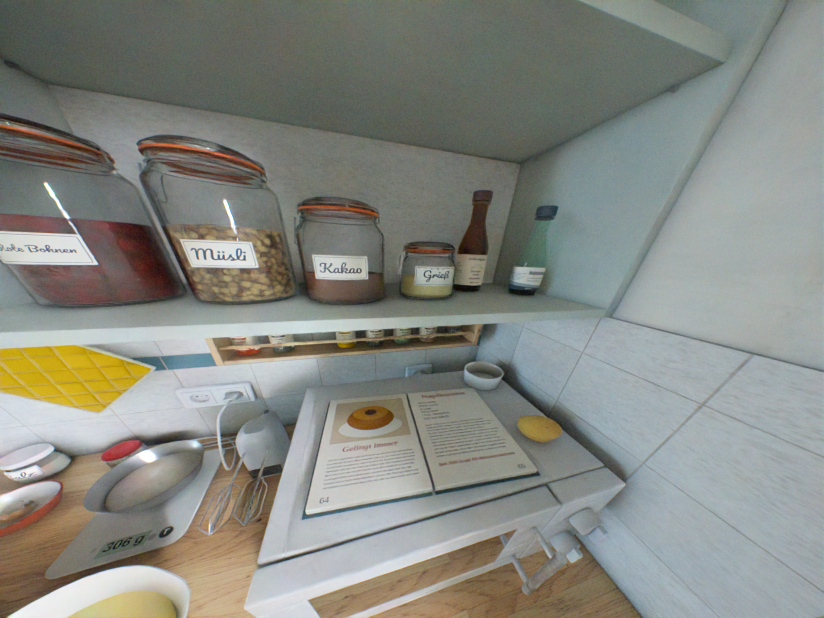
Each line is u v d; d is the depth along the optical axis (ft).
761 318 0.726
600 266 1.112
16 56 0.791
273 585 0.681
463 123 1.089
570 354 1.354
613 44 0.662
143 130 1.053
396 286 1.568
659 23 0.615
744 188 0.734
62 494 1.464
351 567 0.727
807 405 0.650
